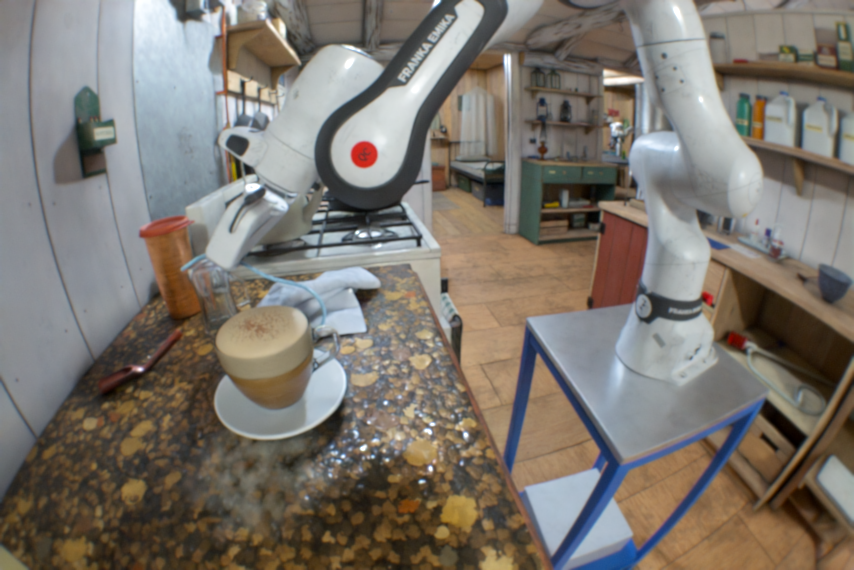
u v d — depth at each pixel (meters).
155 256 0.462
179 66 0.688
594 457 1.184
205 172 0.911
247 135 0.364
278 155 0.366
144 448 0.266
